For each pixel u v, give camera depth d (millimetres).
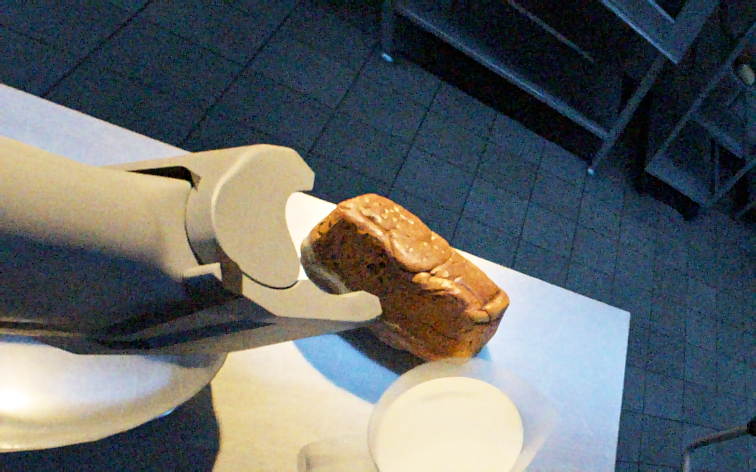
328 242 337
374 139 1302
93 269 142
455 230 1374
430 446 321
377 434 302
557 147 1785
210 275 168
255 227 193
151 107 992
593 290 1657
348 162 1232
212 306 173
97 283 145
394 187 1293
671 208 2154
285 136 1150
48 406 271
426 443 320
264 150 212
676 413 1724
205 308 172
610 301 1694
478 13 1465
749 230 2586
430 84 1492
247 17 1186
